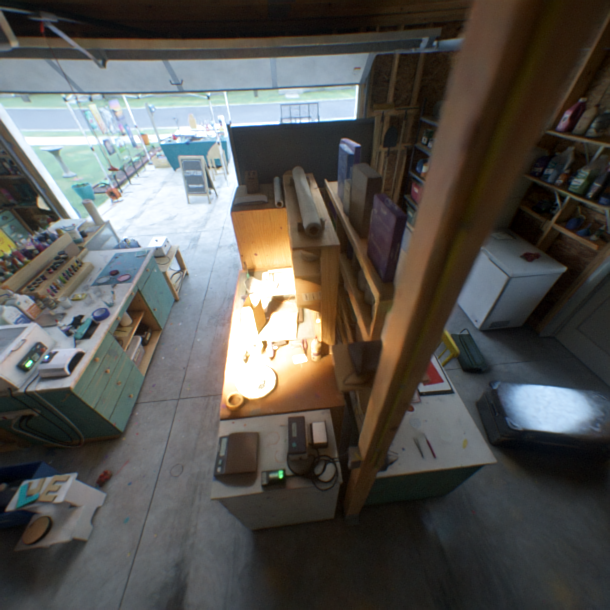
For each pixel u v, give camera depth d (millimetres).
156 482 2133
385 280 1110
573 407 2107
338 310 2053
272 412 1580
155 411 2559
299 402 1621
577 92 2604
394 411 825
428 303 521
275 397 1650
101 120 6415
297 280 1747
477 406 2475
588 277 2540
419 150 4631
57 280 2420
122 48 1975
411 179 4618
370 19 3451
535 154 2757
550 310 2916
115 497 2068
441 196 402
